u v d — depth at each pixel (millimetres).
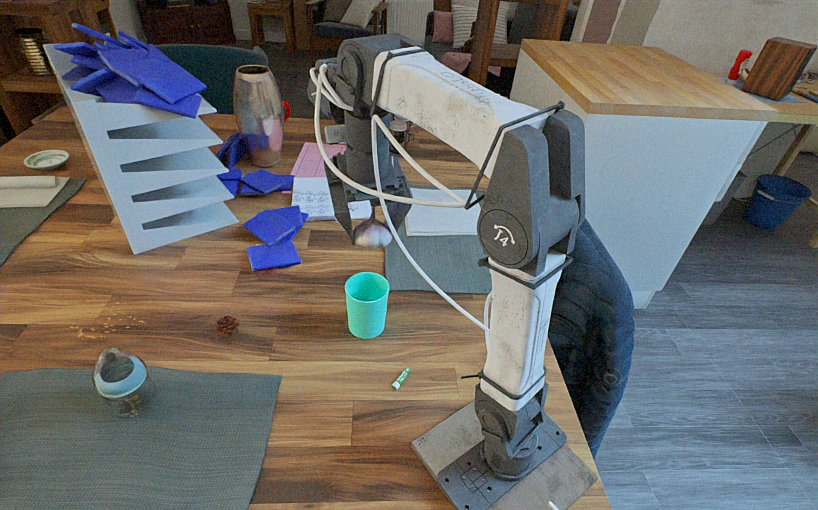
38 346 731
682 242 1786
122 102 800
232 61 2205
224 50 2161
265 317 817
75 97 871
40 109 2097
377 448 641
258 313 823
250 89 1094
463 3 3665
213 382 700
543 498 590
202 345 757
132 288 848
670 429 1556
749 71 2309
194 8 4342
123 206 858
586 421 976
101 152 786
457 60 2815
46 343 737
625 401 1632
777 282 2254
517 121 366
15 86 1884
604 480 1398
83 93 890
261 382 707
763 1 2213
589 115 1403
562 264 441
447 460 620
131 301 822
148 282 863
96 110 748
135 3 4162
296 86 3907
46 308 794
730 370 1783
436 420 682
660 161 1535
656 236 1753
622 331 879
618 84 1540
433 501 590
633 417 1582
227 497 572
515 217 382
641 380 1711
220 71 2193
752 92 2135
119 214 861
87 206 1039
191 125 964
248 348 760
